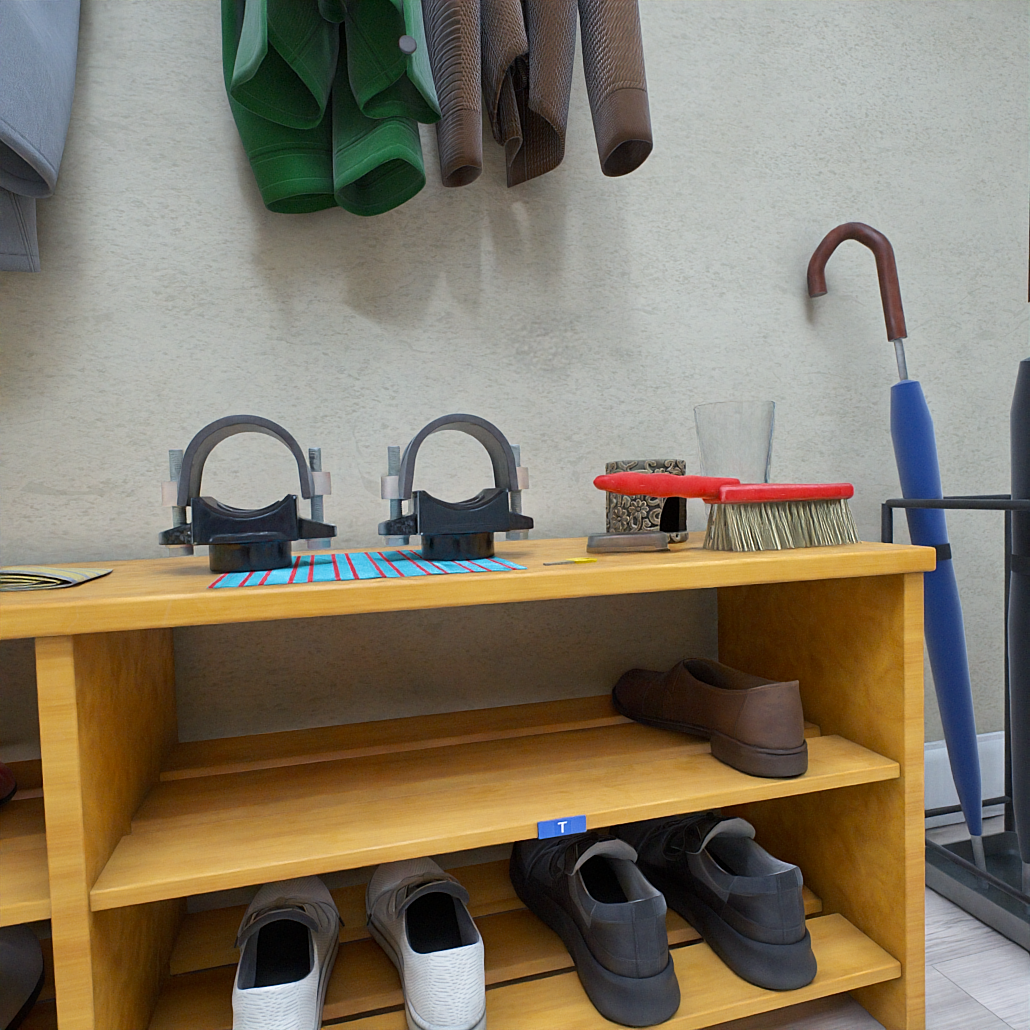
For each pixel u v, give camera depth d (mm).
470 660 889
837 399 1020
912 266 1047
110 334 770
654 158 932
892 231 1036
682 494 639
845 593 720
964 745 903
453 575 536
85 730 487
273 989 536
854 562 619
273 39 674
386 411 851
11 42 607
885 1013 690
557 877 720
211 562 601
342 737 774
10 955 634
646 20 922
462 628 885
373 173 788
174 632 797
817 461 1015
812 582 768
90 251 762
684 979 654
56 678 466
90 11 754
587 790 620
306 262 821
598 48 740
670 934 724
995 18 1072
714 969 666
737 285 971
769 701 633
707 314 961
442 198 860
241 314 804
